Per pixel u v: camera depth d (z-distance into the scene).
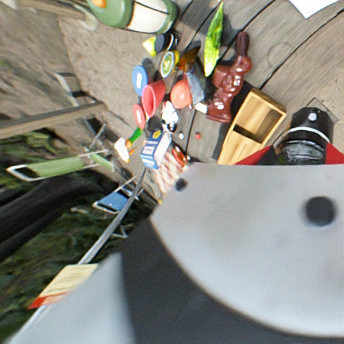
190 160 0.334
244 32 0.204
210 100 0.243
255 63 0.288
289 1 0.213
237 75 0.250
